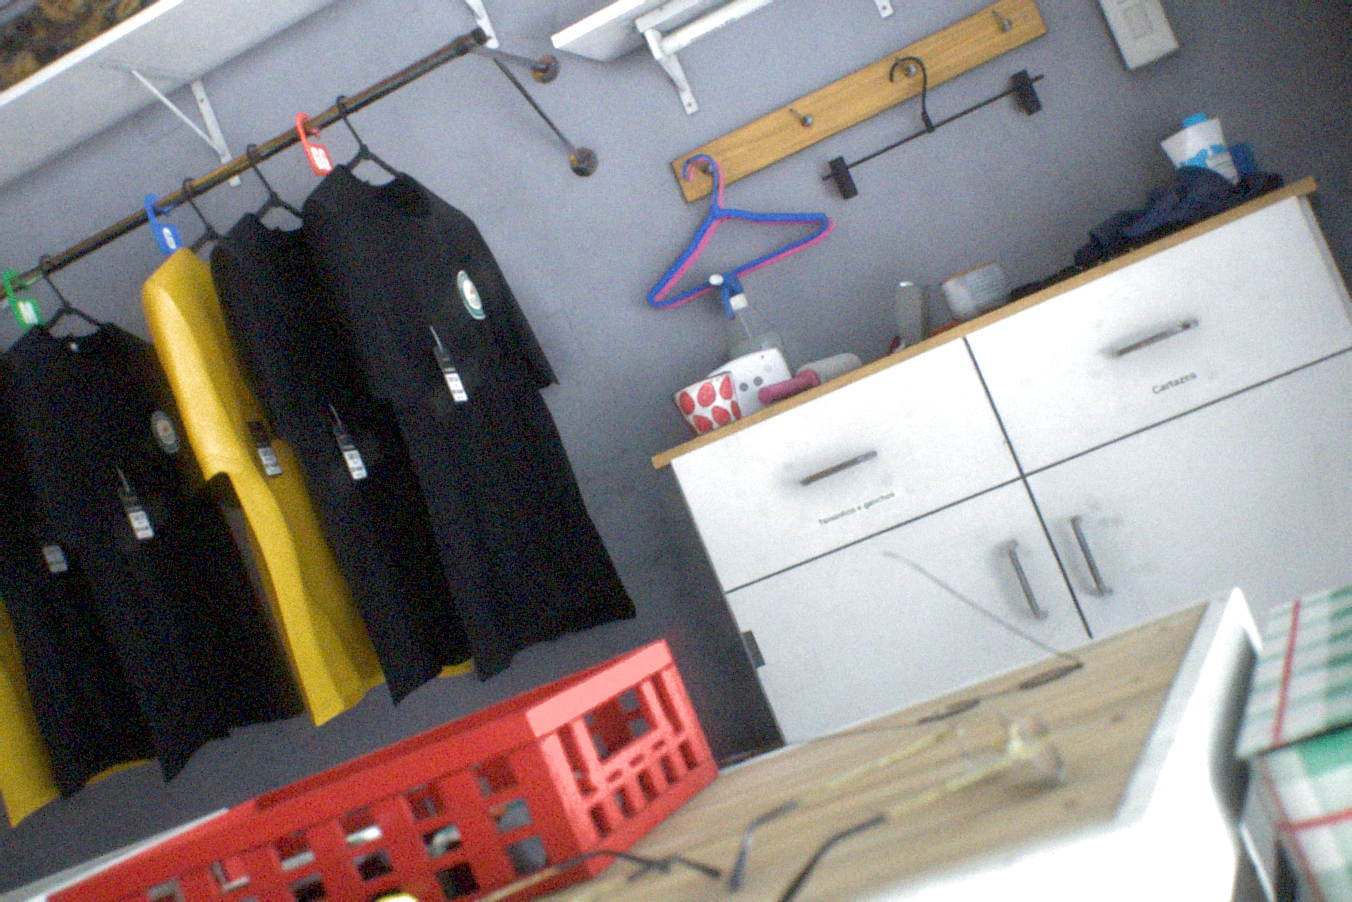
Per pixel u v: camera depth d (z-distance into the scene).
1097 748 0.904
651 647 1.360
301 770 3.201
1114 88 2.656
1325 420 2.183
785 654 2.428
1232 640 1.135
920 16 2.739
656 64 2.880
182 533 2.939
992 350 2.305
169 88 3.145
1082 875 0.721
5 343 3.328
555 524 2.734
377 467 2.710
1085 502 2.283
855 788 1.073
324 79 3.072
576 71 2.924
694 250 2.818
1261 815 2.246
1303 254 2.175
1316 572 2.201
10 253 3.308
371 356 2.446
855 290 2.806
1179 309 2.226
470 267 2.846
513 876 1.148
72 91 2.985
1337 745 0.821
